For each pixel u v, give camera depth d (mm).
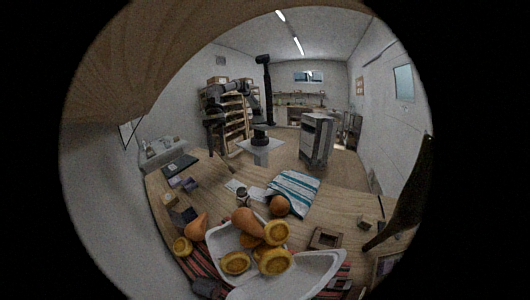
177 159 753
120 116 182
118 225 70
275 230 211
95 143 81
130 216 139
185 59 87
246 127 2330
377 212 156
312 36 1159
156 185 499
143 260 63
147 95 159
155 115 1243
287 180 449
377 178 725
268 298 56
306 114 1530
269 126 827
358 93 1500
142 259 63
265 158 1025
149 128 1206
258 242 210
